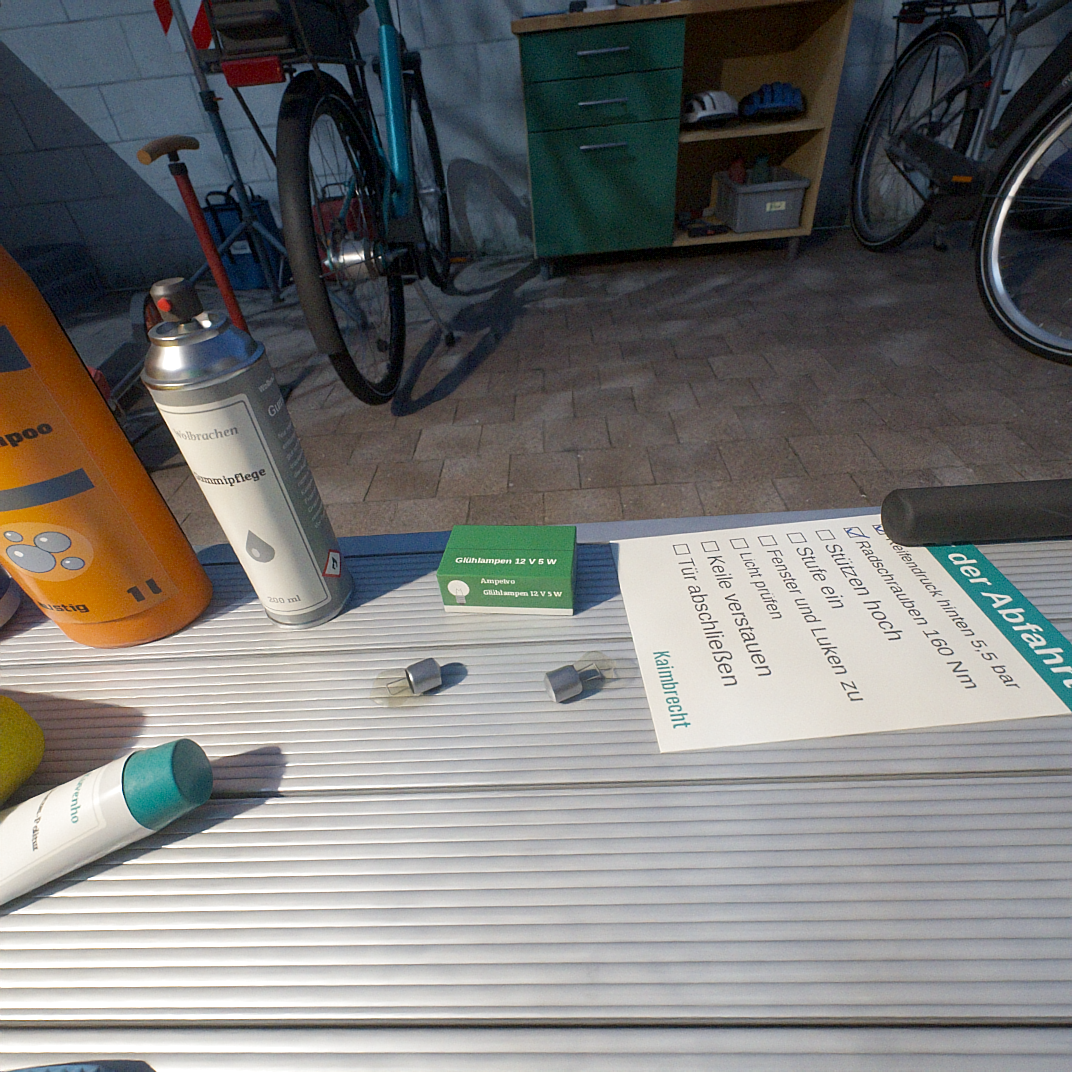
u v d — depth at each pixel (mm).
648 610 329
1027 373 1527
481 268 2735
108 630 330
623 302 2208
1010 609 308
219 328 253
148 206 2766
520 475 1357
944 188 1883
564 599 324
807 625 311
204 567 395
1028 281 2025
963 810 234
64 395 266
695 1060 184
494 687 299
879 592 324
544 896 223
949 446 1302
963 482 1199
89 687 323
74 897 238
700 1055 185
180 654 336
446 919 220
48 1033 204
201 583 354
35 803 245
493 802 253
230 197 2506
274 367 2002
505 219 2776
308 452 1527
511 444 1470
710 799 246
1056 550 340
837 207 2720
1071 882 212
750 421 1458
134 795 234
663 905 218
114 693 318
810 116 2238
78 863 235
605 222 2312
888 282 2134
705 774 255
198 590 351
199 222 1431
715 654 302
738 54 2358
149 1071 194
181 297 244
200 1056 195
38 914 234
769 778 252
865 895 214
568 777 259
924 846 225
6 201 2763
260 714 299
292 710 299
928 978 195
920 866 220
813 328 1870
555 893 224
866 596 323
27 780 281
